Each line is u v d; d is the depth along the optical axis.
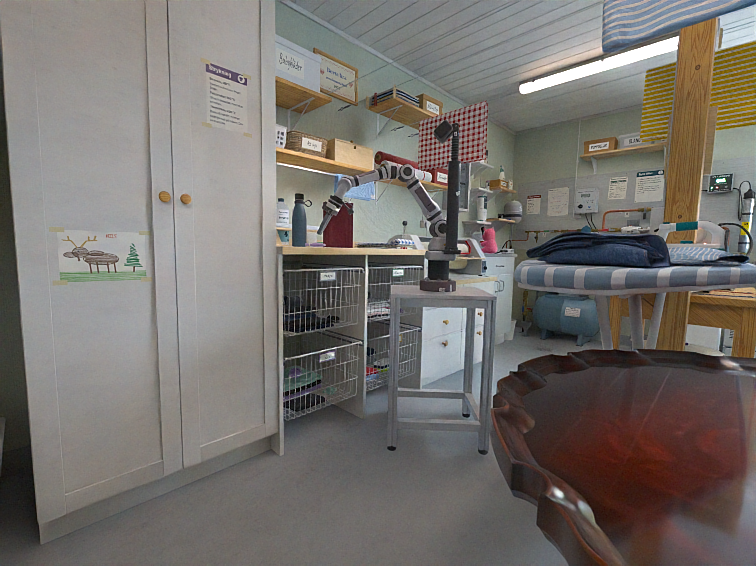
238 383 1.380
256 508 1.212
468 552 1.049
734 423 0.390
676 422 0.390
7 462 1.347
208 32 1.200
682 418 0.400
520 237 4.141
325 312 2.048
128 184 1.077
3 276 1.302
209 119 1.225
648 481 0.287
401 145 2.775
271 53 1.356
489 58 2.566
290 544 1.066
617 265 0.461
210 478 1.364
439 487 1.338
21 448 1.372
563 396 0.456
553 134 3.840
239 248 1.339
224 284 1.310
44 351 0.966
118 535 1.084
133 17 1.051
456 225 1.538
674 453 0.329
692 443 0.347
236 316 1.352
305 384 1.836
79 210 1.001
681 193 1.295
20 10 0.881
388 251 1.847
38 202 0.934
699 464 0.312
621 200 3.425
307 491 1.302
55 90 0.945
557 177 3.837
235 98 1.282
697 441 0.351
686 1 0.934
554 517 0.237
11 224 1.305
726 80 1.530
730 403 0.443
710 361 0.591
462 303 1.498
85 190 1.007
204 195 1.235
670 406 0.431
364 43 2.410
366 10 2.075
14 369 1.342
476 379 2.480
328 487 1.327
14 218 0.905
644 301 1.510
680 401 0.447
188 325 1.225
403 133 2.780
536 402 0.437
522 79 2.868
